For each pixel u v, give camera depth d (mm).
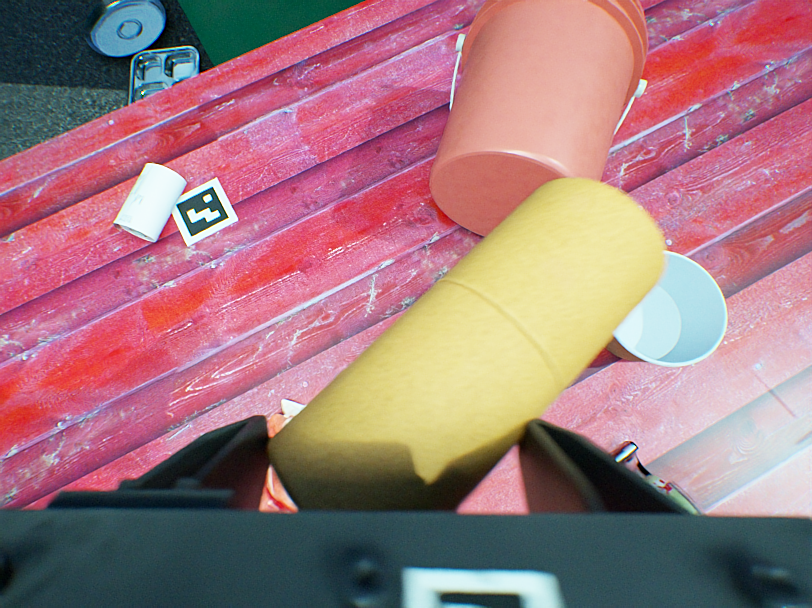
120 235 508
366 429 101
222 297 483
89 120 1563
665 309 454
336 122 540
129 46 1647
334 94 551
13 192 529
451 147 360
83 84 1608
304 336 467
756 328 453
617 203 120
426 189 510
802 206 488
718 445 423
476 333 108
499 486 420
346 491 95
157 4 1685
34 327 481
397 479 97
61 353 472
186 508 53
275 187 518
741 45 550
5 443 448
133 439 444
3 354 474
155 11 1690
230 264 493
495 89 352
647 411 434
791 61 540
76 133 549
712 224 486
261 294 482
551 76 341
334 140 533
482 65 377
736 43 551
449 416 101
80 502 54
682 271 426
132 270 495
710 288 410
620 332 449
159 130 546
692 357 395
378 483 96
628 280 118
